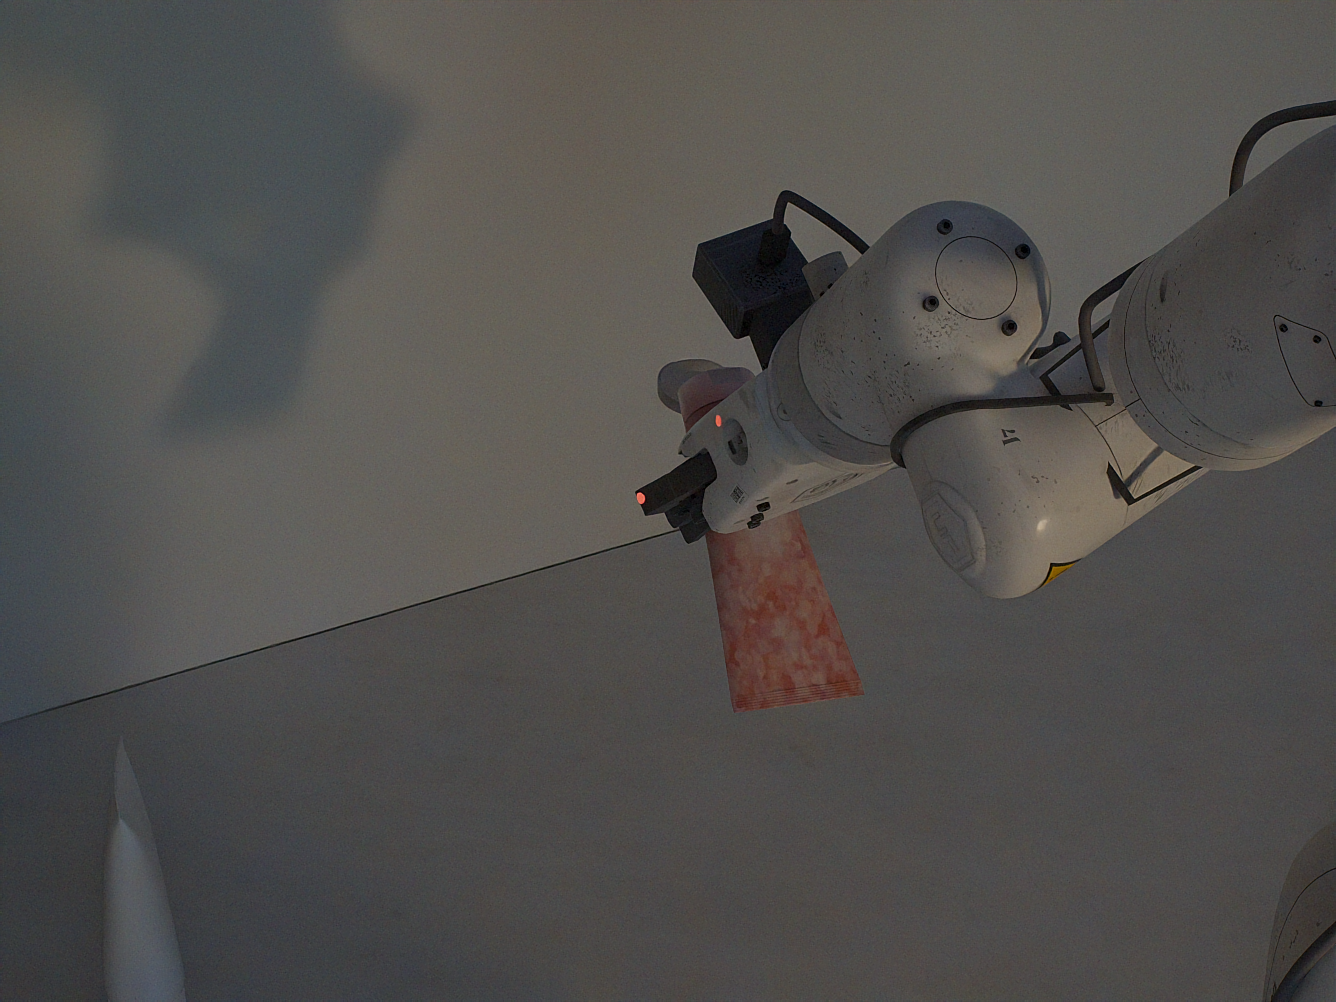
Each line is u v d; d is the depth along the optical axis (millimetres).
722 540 1423
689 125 1846
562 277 1846
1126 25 1987
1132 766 1721
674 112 1837
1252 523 1971
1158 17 1998
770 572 1418
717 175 1872
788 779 1714
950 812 1683
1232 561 1927
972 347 1165
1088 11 1966
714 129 1857
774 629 1410
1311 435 1021
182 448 1762
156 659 1813
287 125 1709
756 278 1337
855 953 1570
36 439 1711
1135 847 1651
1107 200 2042
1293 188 937
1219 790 1698
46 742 1759
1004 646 1839
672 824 1676
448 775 1722
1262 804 1685
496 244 1812
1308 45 2076
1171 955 1565
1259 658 1823
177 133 1676
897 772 1719
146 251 1697
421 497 1861
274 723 1773
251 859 1652
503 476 1886
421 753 1743
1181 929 1584
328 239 1753
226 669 1828
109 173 1666
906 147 1937
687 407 1456
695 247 1886
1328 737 1745
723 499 1339
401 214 1770
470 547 1896
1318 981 911
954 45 1923
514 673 1819
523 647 1846
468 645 1848
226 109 1685
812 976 1553
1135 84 2012
